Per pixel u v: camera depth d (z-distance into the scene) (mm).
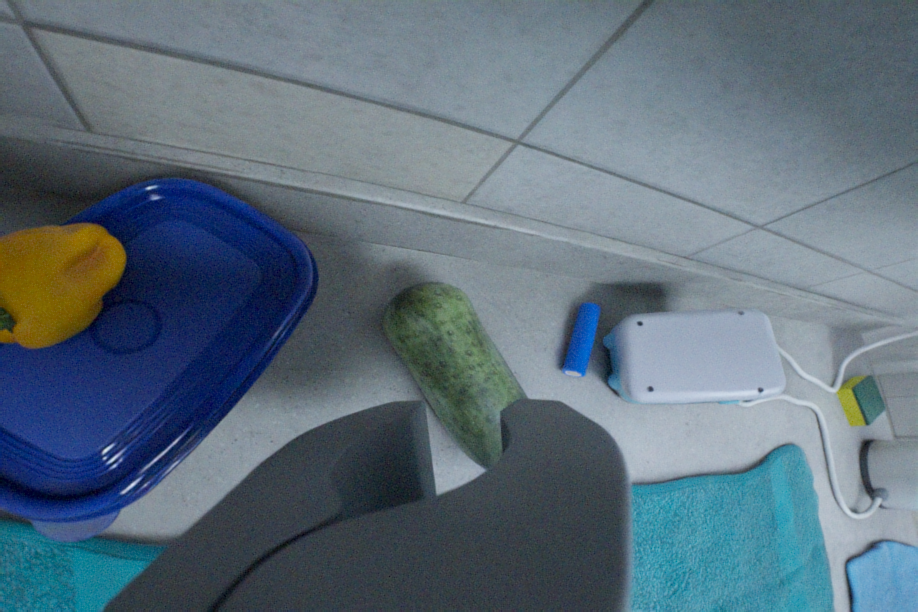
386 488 101
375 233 250
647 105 155
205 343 137
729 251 297
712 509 291
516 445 82
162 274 139
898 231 250
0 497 92
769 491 322
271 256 159
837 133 161
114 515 108
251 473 73
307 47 130
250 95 152
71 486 105
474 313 226
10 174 174
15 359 110
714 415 338
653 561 254
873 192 205
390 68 141
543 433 88
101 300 117
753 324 264
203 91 148
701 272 308
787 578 295
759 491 316
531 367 280
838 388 440
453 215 228
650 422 305
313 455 81
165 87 144
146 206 145
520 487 65
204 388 132
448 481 228
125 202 137
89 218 129
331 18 119
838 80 132
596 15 117
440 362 207
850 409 433
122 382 121
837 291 389
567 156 192
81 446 110
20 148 155
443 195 231
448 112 164
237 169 185
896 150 168
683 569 260
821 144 169
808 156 179
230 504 62
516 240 257
